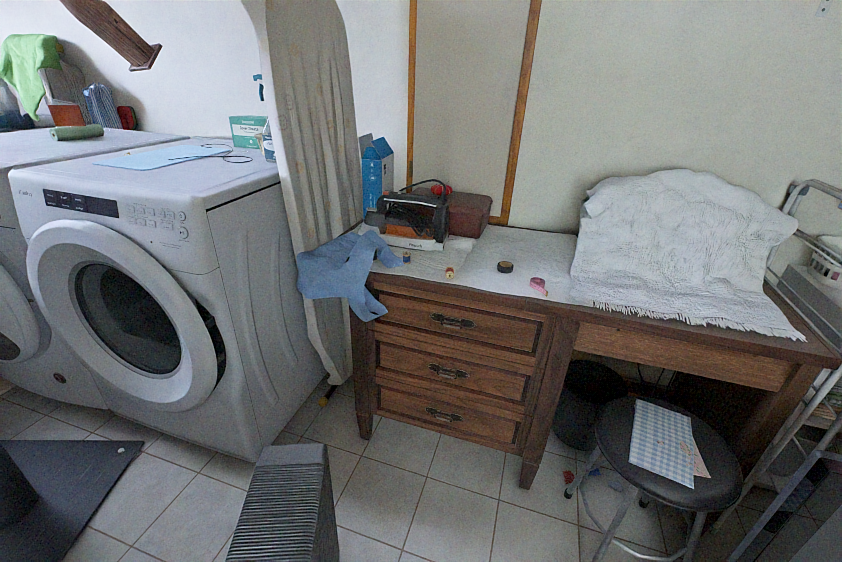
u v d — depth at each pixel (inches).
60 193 41.37
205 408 50.28
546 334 40.65
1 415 60.89
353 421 61.91
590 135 52.45
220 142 63.24
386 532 47.28
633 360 39.39
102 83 73.96
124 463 53.74
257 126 57.33
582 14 46.99
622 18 46.00
